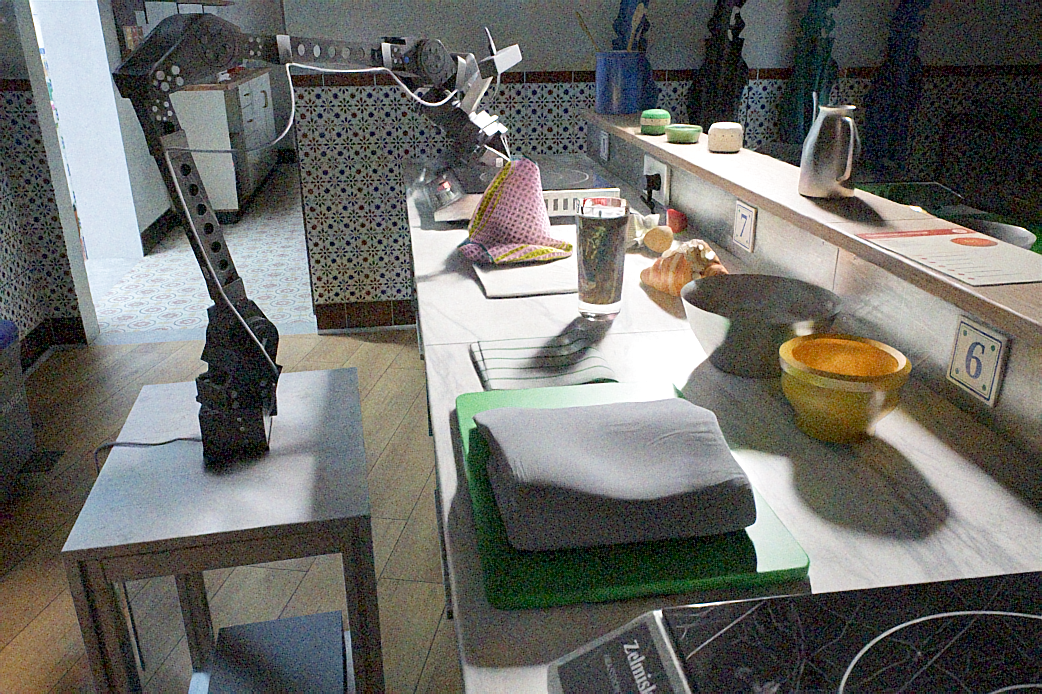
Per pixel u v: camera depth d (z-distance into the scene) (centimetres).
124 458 115.5
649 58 340.8
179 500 105.4
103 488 108.1
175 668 175.2
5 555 212.4
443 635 184.2
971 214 165.2
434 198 170.4
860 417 76.1
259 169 636.0
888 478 73.1
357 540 104.2
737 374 93.6
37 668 175.3
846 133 116.3
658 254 142.7
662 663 44.1
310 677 138.8
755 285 102.8
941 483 72.3
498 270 132.5
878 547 63.6
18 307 317.8
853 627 45.7
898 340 95.7
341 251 349.7
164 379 316.0
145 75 94.3
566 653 53.1
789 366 78.3
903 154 360.4
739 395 89.3
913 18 342.2
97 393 304.4
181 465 113.6
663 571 59.1
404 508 232.1
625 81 222.2
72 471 251.9
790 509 68.6
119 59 459.1
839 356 84.4
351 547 103.5
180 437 121.3
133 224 471.9
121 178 461.8
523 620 56.1
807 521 67.0
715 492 62.5
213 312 114.0
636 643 46.1
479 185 167.3
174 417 127.4
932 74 360.7
